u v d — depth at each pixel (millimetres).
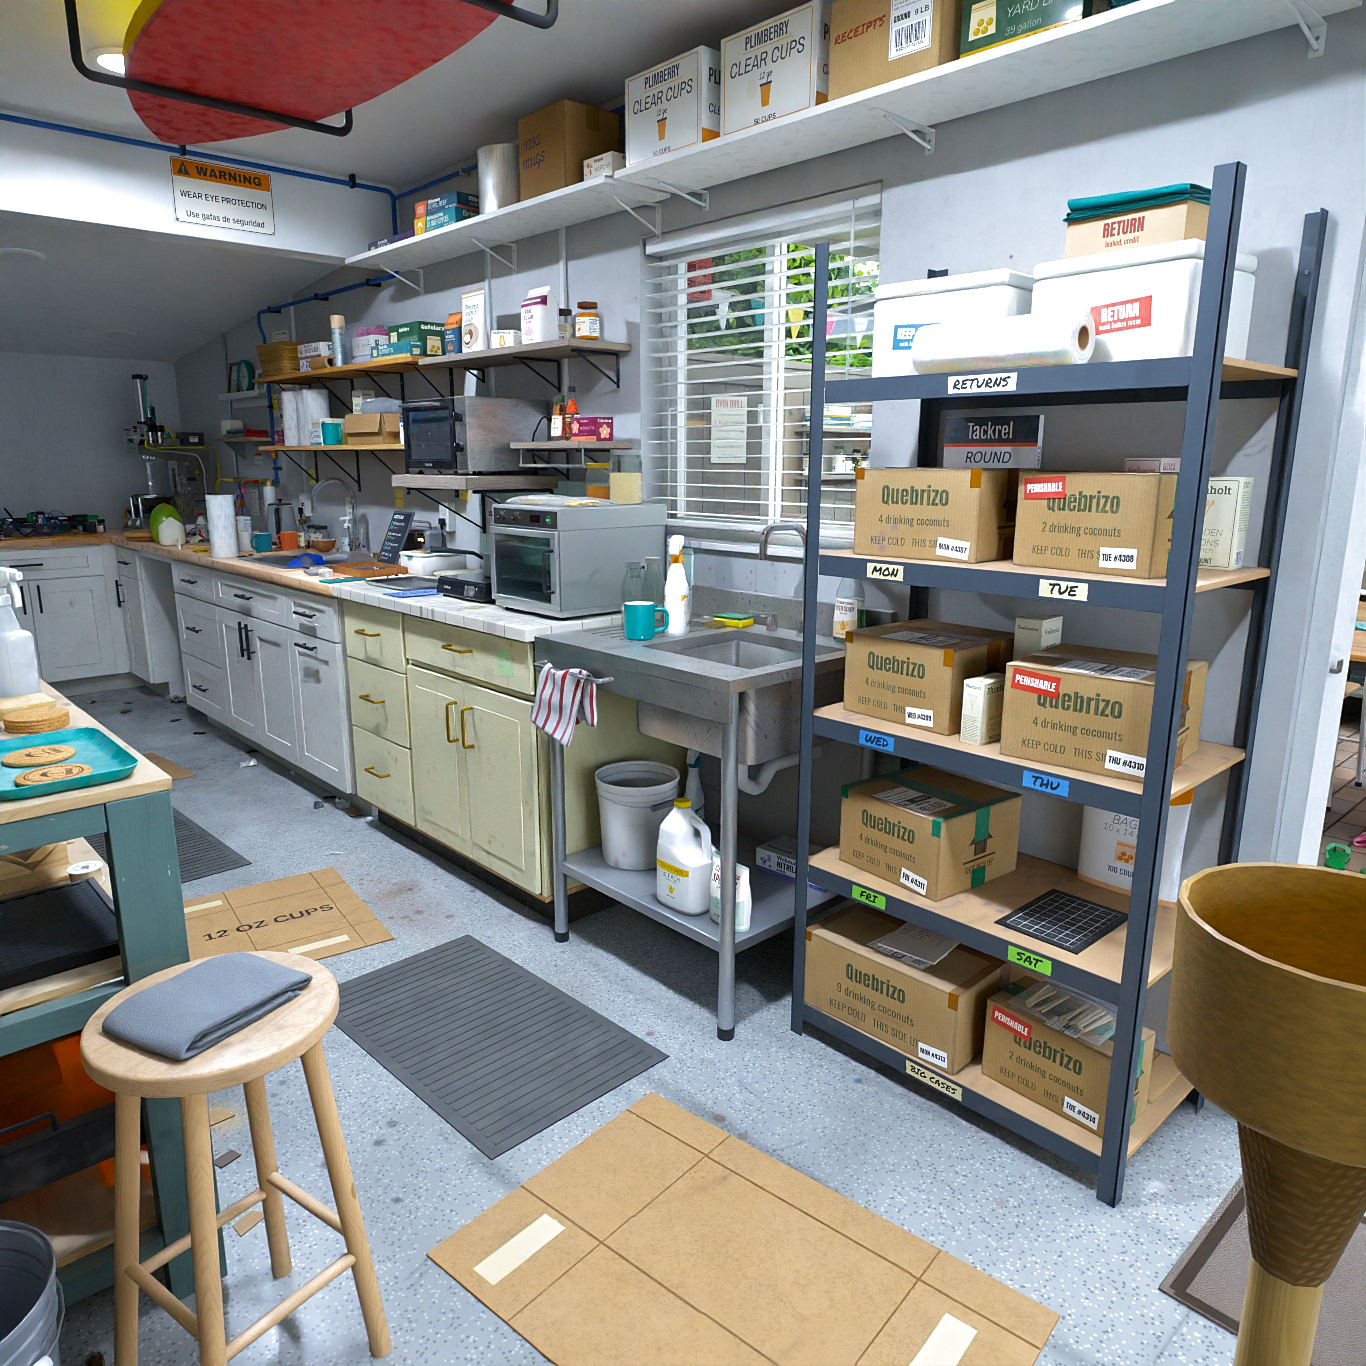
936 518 1982
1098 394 2067
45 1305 1253
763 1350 1550
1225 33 1740
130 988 1434
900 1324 1597
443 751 3160
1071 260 1768
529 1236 1775
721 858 2284
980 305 1905
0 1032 1398
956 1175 1936
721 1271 1700
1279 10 1650
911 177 2320
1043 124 2077
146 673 5625
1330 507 1833
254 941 2851
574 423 3164
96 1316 1615
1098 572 1779
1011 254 2171
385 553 4101
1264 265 1822
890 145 2347
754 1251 1743
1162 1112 1984
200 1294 1298
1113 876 2148
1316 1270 371
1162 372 1569
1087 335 1715
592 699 2479
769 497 2926
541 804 2821
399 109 3105
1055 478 1828
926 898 2119
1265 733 1940
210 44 2031
